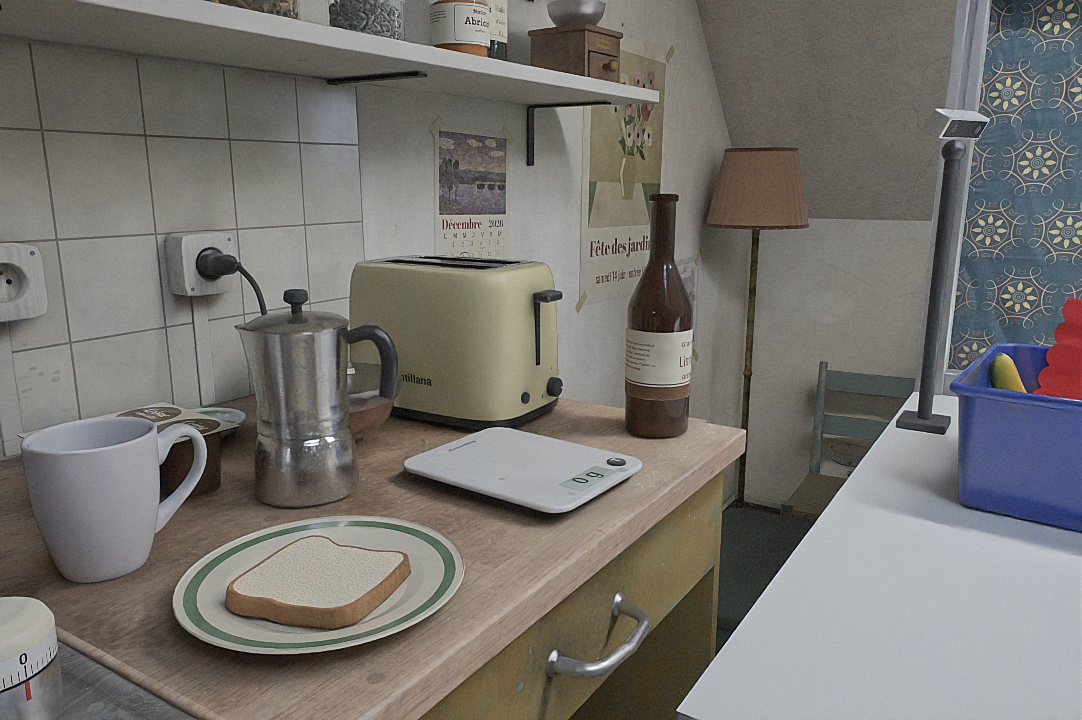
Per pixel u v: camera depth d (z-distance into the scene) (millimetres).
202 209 980
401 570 562
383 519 647
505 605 549
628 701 1070
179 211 956
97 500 559
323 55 901
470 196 1413
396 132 1248
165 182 938
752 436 2750
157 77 916
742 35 2112
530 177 1563
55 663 436
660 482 768
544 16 1539
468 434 910
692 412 2414
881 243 2420
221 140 991
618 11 1767
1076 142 1162
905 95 2059
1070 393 972
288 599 521
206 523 680
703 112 2215
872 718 522
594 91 1288
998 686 556
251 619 523
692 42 2102
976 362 910
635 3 1826
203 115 967
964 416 827
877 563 727
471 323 887
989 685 557
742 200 2122
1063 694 549
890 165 2243
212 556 587
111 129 880
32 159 820
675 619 1007
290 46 839
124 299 914
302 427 697
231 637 486
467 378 900
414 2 1248
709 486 912
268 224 1062
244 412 996
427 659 489
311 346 684
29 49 807
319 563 571
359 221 1194
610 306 1900
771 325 2645
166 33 769
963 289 1270
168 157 937
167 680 471
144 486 582
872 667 575
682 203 2173
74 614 542
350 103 1154
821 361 2473
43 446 593
